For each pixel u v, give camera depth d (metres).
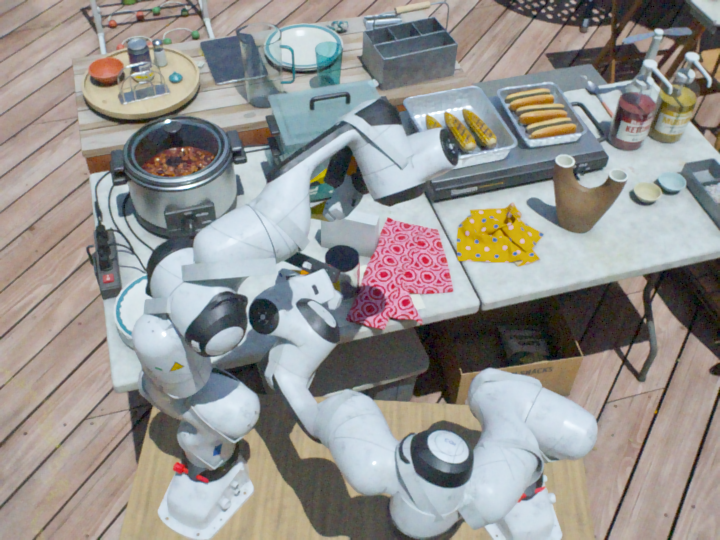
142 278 2.011
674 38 4.212
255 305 1.541
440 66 2.552
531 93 2.464
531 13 4.358
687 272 2.945
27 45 4.105
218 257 1.253
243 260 1.266
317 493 1.821
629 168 2.394
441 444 1.289
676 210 2.277
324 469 1.861
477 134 2.343
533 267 2.126
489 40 4.178
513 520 1.704
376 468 1.313
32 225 3.257
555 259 2.146
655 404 2.717
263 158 2.404
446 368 2.715
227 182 2.126
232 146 2.121
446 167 1.412
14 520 2.417
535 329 2.855
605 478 2.533
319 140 1.333
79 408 2.679
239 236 1.260
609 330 2.924
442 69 2.564
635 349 2.868
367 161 1.370
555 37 4.249
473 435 1.925
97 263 2.058
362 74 2.594
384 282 2.043
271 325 1.527
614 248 2.175
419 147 1.415
